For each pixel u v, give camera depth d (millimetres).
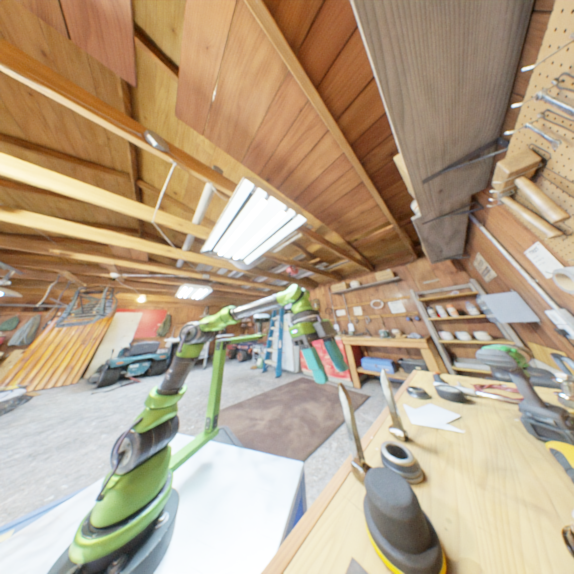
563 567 144
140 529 252
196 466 432
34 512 622
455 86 398
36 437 1433
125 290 3562
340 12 548
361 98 760
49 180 987
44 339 3219
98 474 1010
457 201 859
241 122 824
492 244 966
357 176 1164
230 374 3123
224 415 1622
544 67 310
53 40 1020
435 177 649
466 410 394
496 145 542
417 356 2158
